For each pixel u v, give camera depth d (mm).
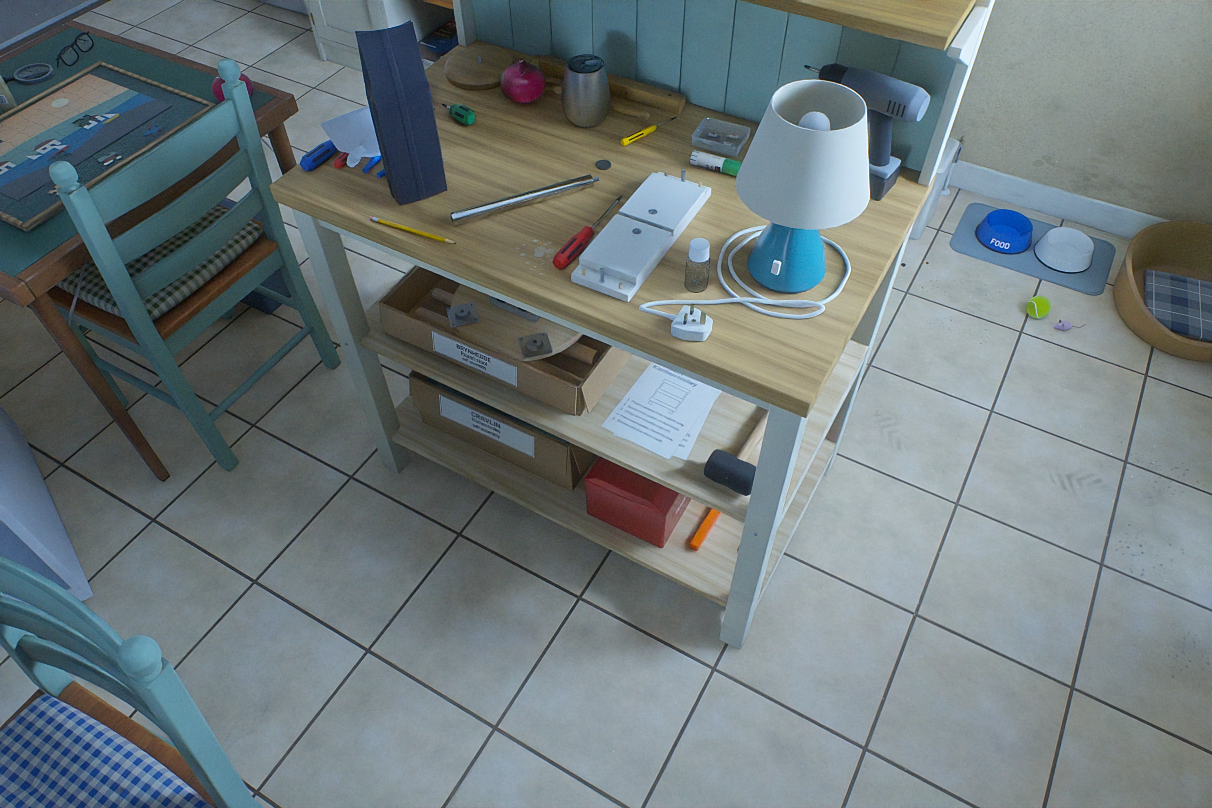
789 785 1671
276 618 1903
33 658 1265
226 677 1818
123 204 1603
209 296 1917
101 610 1919
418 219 1430
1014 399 2288
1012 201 2807
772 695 1785
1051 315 2487
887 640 1859
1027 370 2353
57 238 1671
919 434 2216
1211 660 1825
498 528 2046
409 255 1419
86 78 2026
